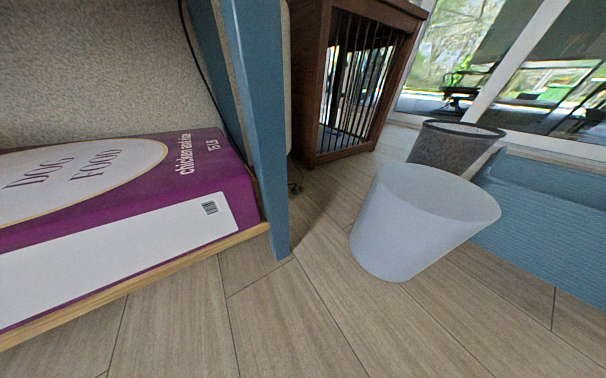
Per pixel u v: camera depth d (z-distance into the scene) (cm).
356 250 41.0
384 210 28.6
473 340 29.6
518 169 51.9
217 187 20.3
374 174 81.6
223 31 36.4
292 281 37.3
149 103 36.1
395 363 26.9
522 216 37.1
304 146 78.5
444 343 29.1
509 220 39.1
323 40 48.9
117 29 28.5
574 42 177.6
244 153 48.7
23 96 27.4
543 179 48.8
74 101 30.4
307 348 28.1
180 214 19.7
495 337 30.0
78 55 27.8
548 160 104.4
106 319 30.6
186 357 26.7
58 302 17.6
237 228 27.0
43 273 15.3
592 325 32.0
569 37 179.0
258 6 11.9
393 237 28.9
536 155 111.5
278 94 16.5
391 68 74.8
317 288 36.2
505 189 37.4
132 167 22.6
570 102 561.5
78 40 27.0
